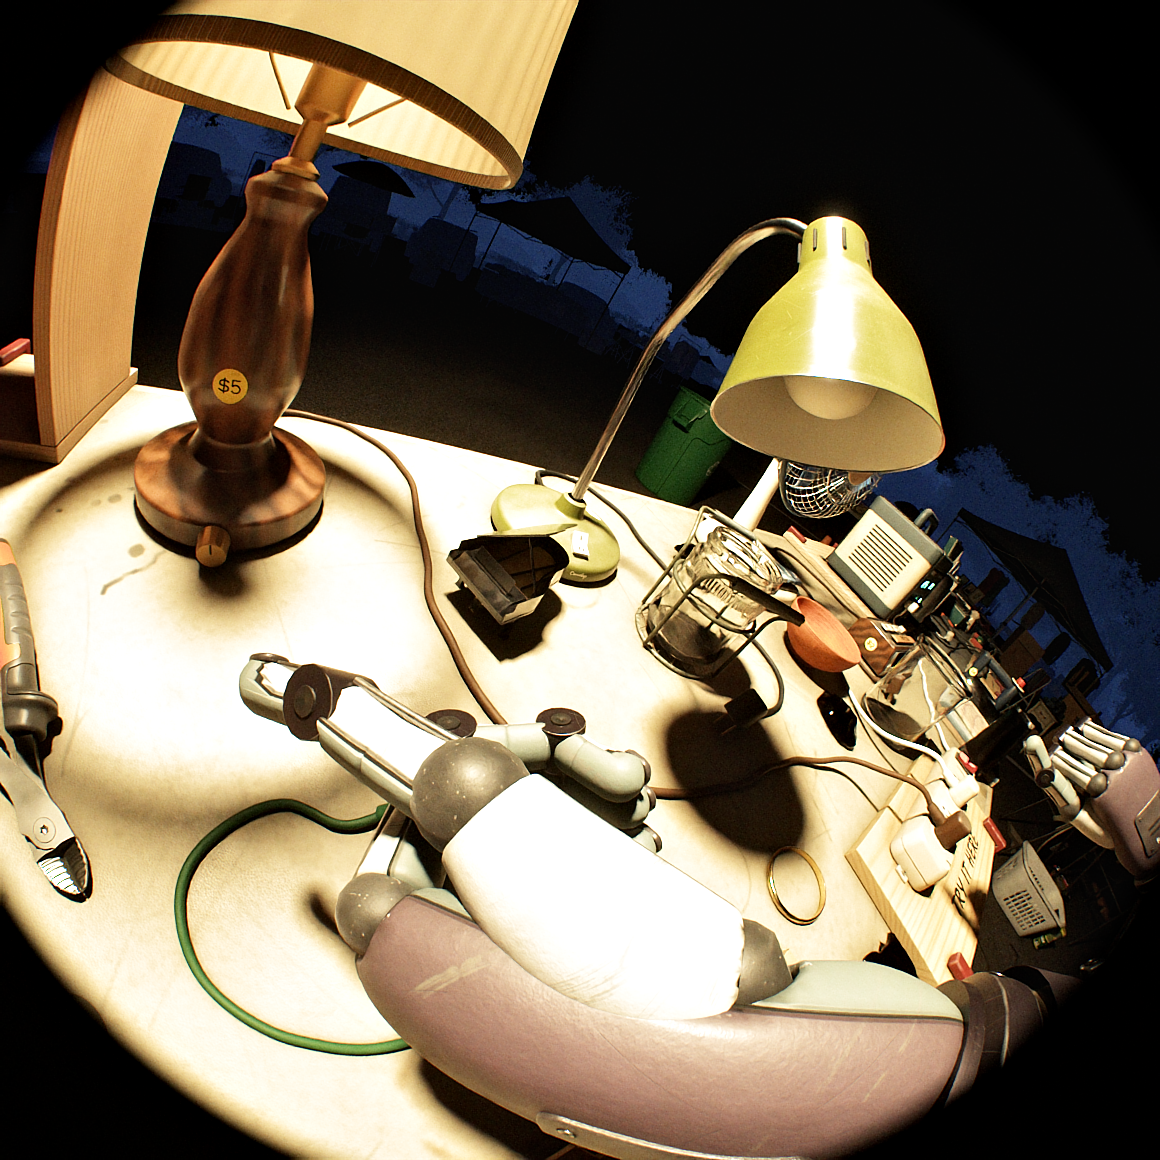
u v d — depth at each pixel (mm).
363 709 75
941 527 35234
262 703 81
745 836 249
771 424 258
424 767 64
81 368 178
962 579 7123
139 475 195
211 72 108
